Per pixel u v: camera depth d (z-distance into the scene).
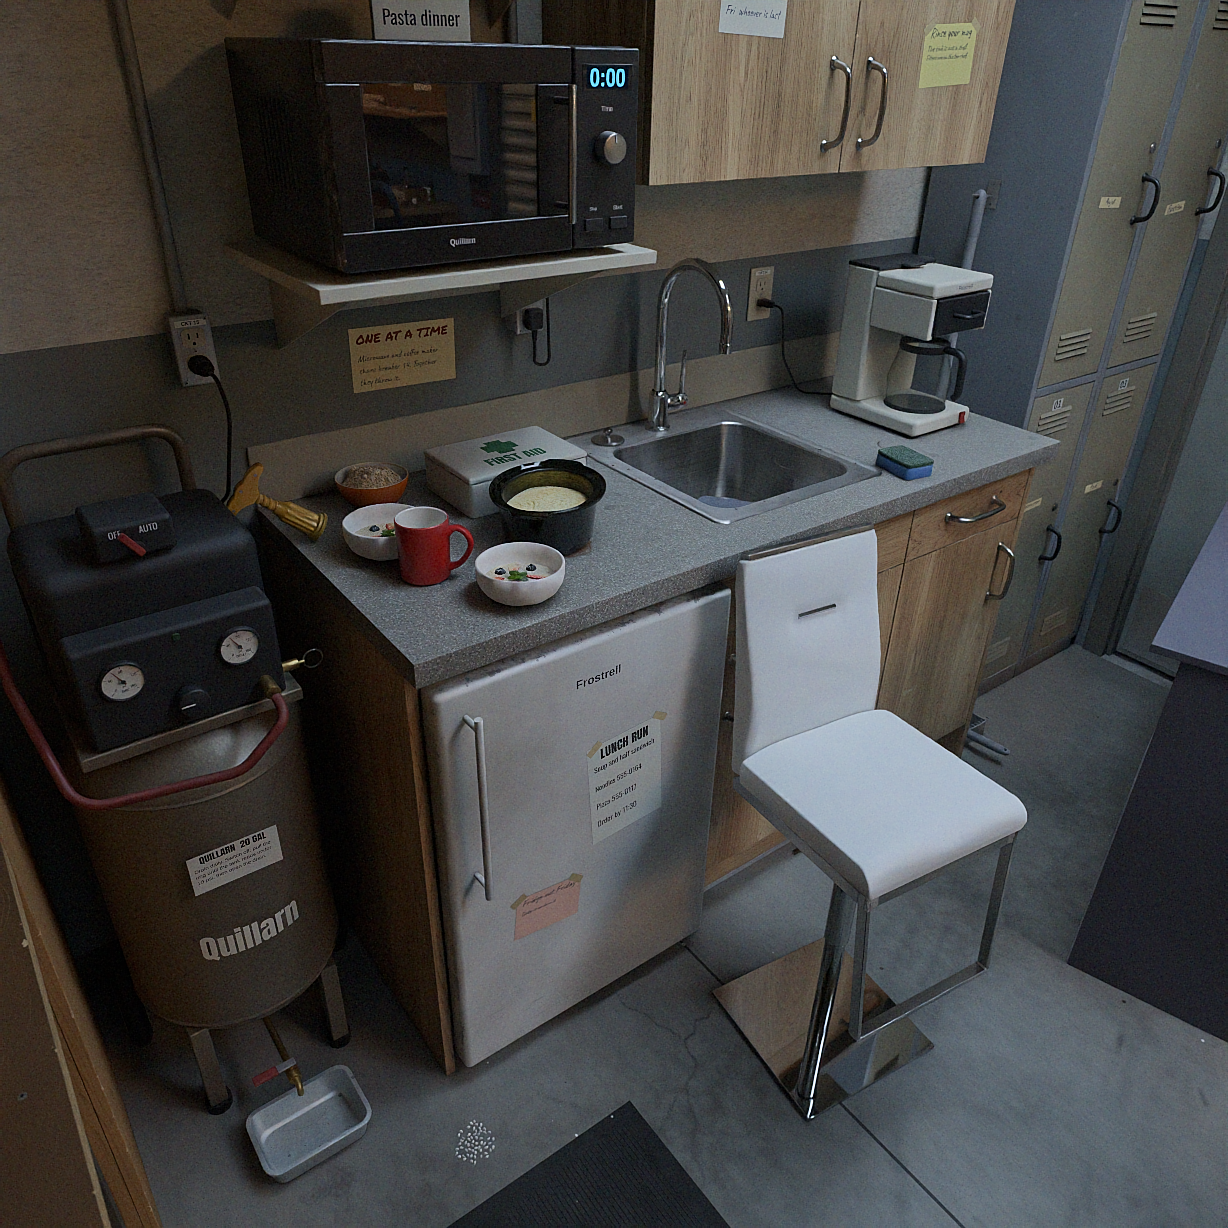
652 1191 1.564
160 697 1.291
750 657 1.519
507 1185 1.570
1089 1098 1.723
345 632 1.452
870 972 1.950
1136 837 1.776
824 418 2.130
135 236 1.385
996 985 1.929
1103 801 2.416
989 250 2.236
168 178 1.380
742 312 2.152
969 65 1.826
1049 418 2.352
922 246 2.374
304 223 1.276
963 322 1.954
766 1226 1.524
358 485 1.630
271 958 1.546
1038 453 1.997
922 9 1.699
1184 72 2.083
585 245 1.403
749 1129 1.660
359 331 1.641
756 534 1.609
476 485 1.610
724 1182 1.582
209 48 1.344
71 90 1.271
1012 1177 1.598
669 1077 1.742
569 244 1.386
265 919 1.505
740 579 1.487
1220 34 2.102
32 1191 0.679
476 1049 1.687
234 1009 1.554
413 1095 1.702
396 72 1.148
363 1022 1.827
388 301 1.651
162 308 1.445
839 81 1.654
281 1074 1.732
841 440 2.010
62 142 1.289
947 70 1.797
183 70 1.336
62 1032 1.151
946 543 2.005
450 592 1.417
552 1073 1.744
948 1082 1.744
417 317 1.695
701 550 1.553
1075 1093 1.730
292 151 1.239
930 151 1.861
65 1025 1.149
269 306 1.537
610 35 1.482
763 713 1.553
